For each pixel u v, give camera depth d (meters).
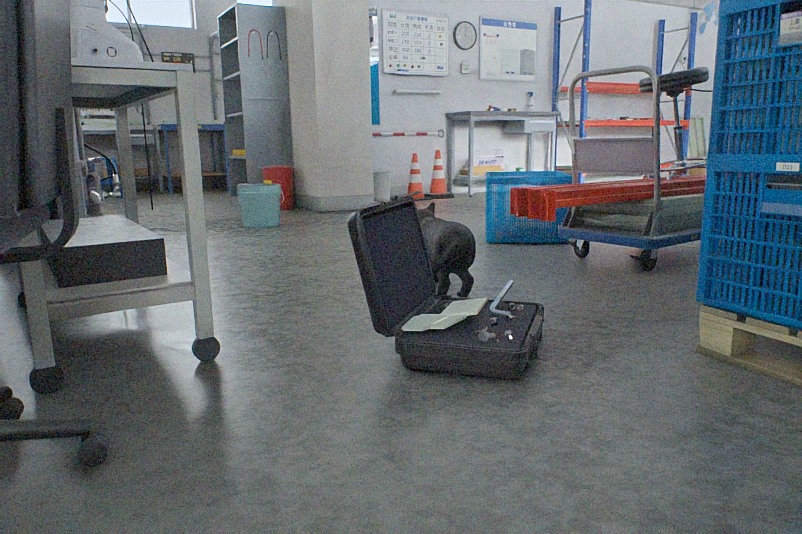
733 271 1.492
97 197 3.182
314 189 5.158
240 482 1.031
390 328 1.526
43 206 1.158
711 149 1.501
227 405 1.337
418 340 1.514
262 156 5.387
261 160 5.388
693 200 2.694
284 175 5.232
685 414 1.252
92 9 1.476
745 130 1.417
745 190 1.443
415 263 1.794
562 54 7.057
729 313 1.515
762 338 1.713
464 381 1.446
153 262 1.617
